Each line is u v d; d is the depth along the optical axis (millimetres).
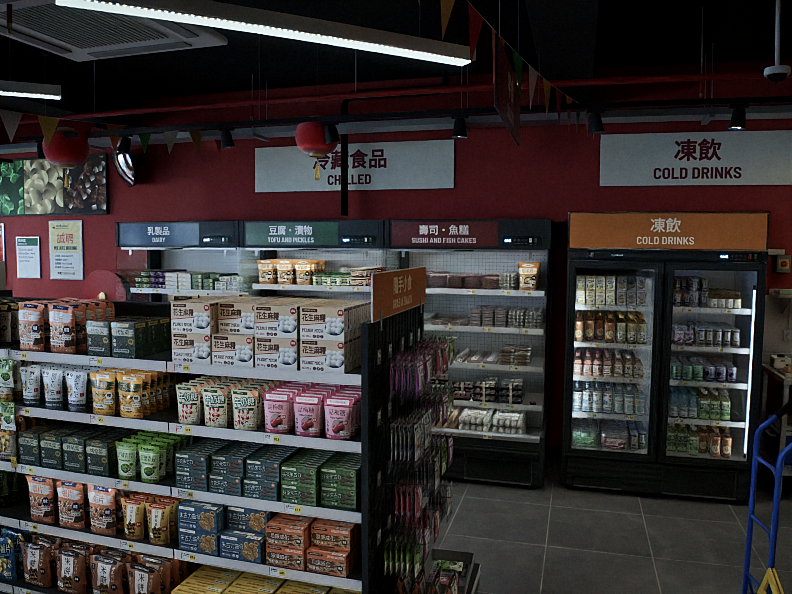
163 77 5373
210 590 2726
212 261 5945
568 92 4650
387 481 2678
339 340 2477
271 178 5856
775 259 4745
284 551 2616
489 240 4634
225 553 2697
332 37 2681
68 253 6559
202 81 5524
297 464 2605
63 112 5346
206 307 2631
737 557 3570
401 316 2885
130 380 2785
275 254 5737
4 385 2923
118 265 6409
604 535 3886
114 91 5823
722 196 4842
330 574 2566
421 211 5505
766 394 4786
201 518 2717
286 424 2589
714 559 3554
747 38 4204
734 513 4180
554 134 5154
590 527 4002
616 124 5017
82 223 6497
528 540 3829
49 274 6665
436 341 2915
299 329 2552
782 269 4702
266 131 5314
